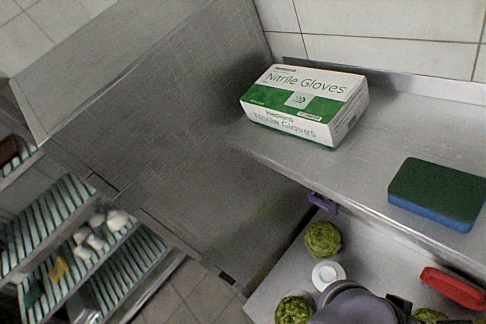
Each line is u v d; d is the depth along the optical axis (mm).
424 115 451
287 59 652
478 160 374
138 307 2074
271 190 884
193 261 2248
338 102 453
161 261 2233
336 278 834
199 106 597
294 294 953
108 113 482
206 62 569
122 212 1844
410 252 892
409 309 475
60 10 1510
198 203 698
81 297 1954
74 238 1894
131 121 513
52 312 1643
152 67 502
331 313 378
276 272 1024
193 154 633
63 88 571
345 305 378
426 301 800
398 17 413
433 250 352
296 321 813
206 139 641
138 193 573
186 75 551
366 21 452
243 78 647
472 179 331
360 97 476
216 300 1972
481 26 351
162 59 509
